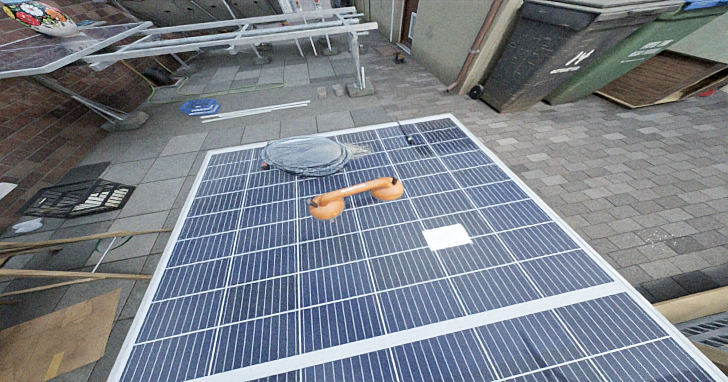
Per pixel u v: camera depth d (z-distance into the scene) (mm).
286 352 329
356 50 1881
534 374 295
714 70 1412
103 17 2439
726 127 1598
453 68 2152
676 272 948
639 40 1262
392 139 685
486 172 560
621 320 330
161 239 1235
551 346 314
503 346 317
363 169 598
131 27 1709
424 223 468
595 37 1153
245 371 317
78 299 1033
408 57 3070
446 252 421
